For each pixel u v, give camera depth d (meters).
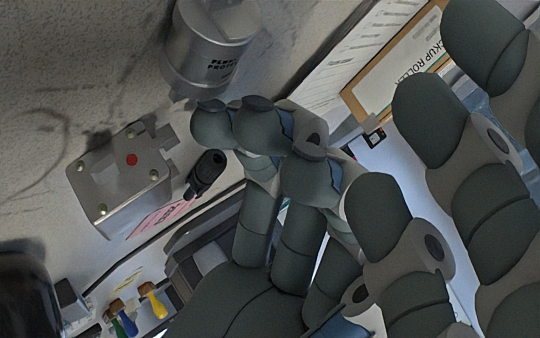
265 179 0.266
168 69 0.145
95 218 0.186
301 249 0.260
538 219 0.102
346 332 0.207
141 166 0.197
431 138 0.132
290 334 0.250
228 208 0.579
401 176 2.055
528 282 0.093
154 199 0.218
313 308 0.246
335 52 0.282
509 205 0.107
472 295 1.964
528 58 0.094
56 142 0.166
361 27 0.268
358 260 0.224
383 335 0.204
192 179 0.343
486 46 0.101
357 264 0.227
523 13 1.380
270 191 0.270
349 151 1.750
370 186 0.150
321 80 0.323
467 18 0.104
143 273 0.693
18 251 0.216
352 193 0.154
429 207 2.054
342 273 0.231
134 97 0.181
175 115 0.229
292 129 0.209
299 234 0.257
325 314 0.242
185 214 0.485
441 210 2.079
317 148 0.187
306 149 0.182
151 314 1.424
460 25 0.106
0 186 0.159
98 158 0.194
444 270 0.135
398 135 2.149
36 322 0.199
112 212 0.191
